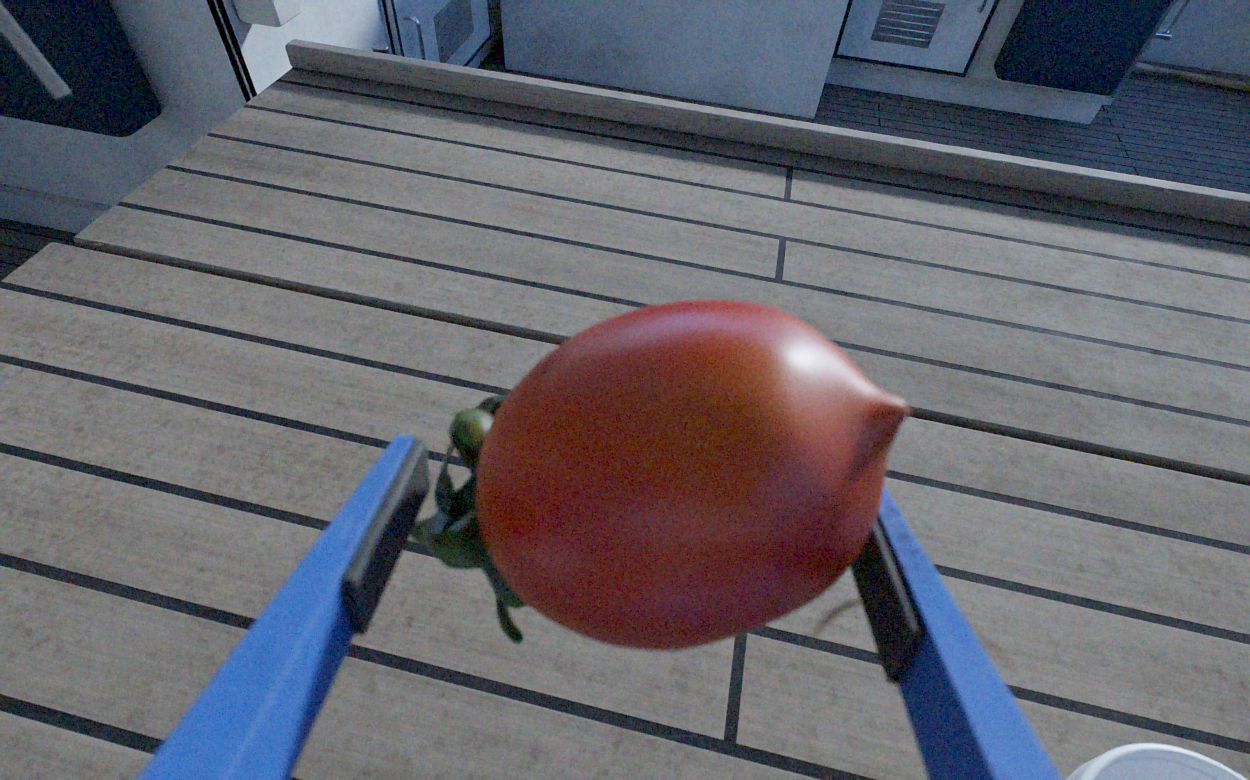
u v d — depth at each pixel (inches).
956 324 17.67
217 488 13.26
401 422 14.55
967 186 22.25
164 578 12.03
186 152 20.85
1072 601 12.72
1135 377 16.75
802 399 3.35
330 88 24.09
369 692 10.99
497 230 19.17
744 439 3.24
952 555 13.21
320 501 13.20
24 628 11.34
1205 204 21.27
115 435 13.93
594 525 3.40
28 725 10.41
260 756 2.78
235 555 12.38
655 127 23.48
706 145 23.00
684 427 3.30
